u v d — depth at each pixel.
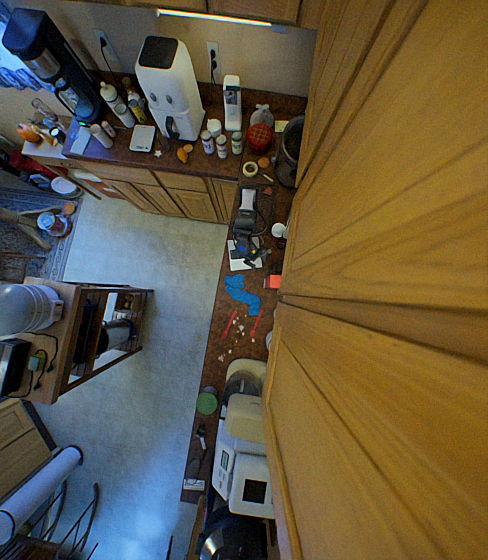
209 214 1.565
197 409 0.857
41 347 0.907
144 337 1.777
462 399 0.057
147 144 0.951
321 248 0.219
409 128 0.101
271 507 0.548
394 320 0.108
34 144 1.201
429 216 0.082
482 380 0.053
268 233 0.910
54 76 0.729
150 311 1.799
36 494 1.285
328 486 0.117
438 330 0.082
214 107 0.989
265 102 0.937
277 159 0.859
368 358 0.104
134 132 0.957
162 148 0.968
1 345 0.832
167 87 0.686
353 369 0.115
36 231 1.858
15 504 1.186
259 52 0.742
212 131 0.913
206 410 0.784
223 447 0.617
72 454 1.610
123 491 1.655
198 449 0.842
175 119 0.826
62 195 1.847
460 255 0.065
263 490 0.552
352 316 0.151
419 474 0.070
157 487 1.660
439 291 0.071
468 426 0.054
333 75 0.269
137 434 1.700
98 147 0.969
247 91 0.896
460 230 0.067
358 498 0.091
